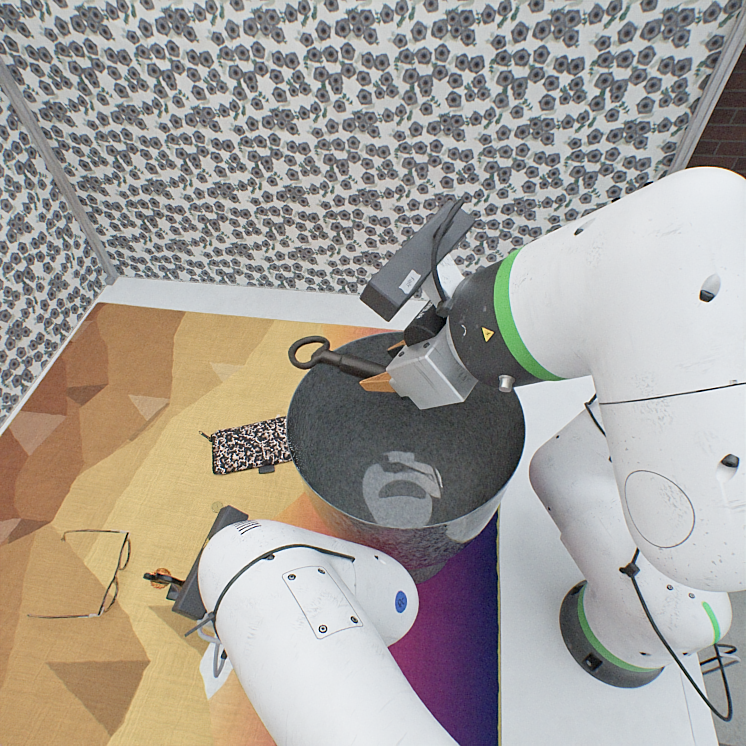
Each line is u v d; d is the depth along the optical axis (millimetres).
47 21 913
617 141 909
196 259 1296
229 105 974
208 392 1117
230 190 1121
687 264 257
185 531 915
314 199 1105
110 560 886
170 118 1014
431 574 840
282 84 928
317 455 762
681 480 263
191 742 716
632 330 274
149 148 1073
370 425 832
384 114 940
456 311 390
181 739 718
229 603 386
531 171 977
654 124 877
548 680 747
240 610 376
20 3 898
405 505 810
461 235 421
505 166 978
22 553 900
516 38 813
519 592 828
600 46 804
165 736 721
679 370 260
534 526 898
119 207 1207
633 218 274
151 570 872
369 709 306
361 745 291
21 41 947
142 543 904
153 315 1283
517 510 918
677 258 258
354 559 470
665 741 698
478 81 871
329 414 761
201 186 1125
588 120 890
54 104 1032
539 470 737
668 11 758
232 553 413
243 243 1231
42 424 1079
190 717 734
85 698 755
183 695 752
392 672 338
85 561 887
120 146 1081
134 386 1136
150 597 844
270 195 1115
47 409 1105
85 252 1276
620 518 641
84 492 973
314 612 359
